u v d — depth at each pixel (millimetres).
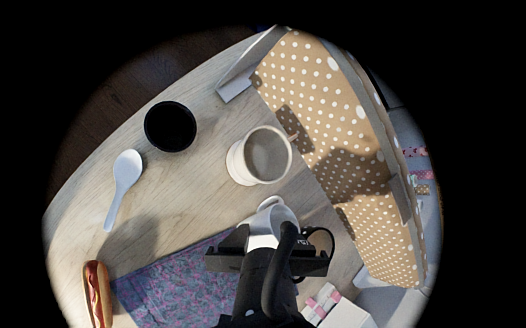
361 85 196
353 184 301
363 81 199
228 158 334
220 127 326
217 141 329
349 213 367
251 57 273
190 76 291
